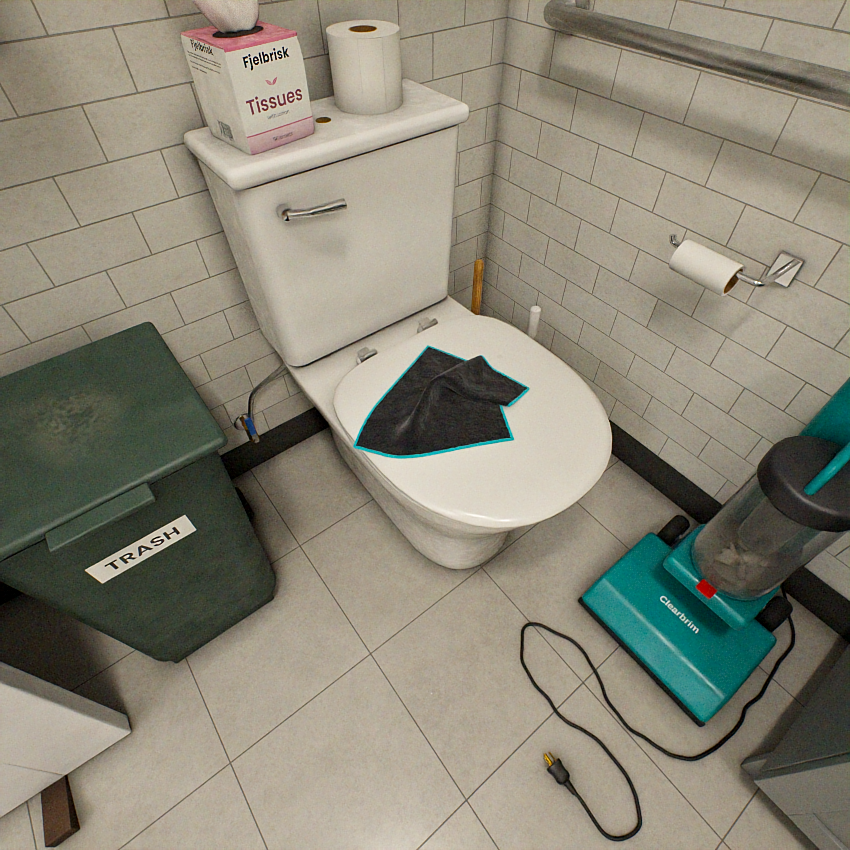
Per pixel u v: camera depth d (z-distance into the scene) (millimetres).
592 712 966
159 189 804
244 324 1054
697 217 886
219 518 801
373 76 767
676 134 848
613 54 869
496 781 896
